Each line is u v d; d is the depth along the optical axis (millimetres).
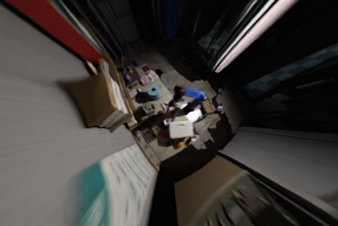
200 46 2659
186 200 1089
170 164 1874
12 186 167
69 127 240
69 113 263
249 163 1057
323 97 2067
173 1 1263
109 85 335
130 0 2200
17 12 436
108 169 259
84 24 628
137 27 2526
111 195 233
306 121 1545
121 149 464
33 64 306
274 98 2170
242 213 926
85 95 294
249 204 941
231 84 2292
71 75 379
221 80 2315
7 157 176
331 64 1983
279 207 952
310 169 947
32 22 459
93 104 284
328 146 1085
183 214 1005
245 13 655
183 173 1811
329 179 885
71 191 192
